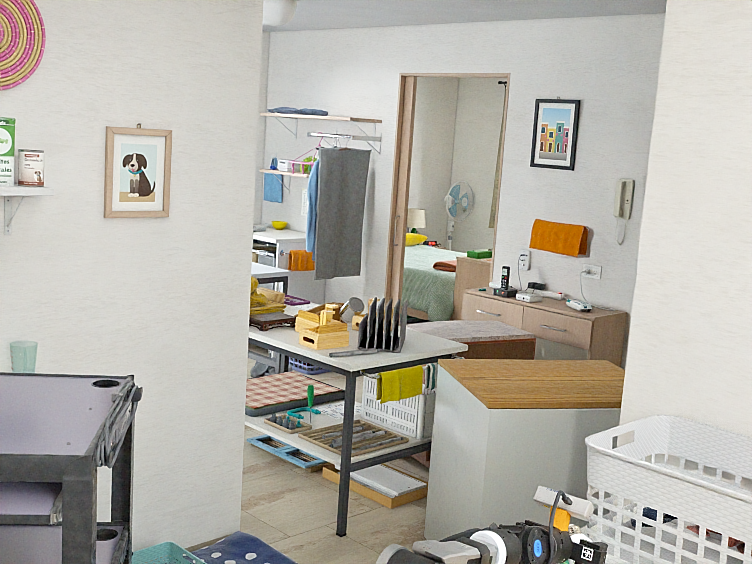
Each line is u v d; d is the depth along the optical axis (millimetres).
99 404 2040
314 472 4594
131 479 2270
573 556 1417
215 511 3598
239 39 3325
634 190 5044
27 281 2916
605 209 5180
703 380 2199
